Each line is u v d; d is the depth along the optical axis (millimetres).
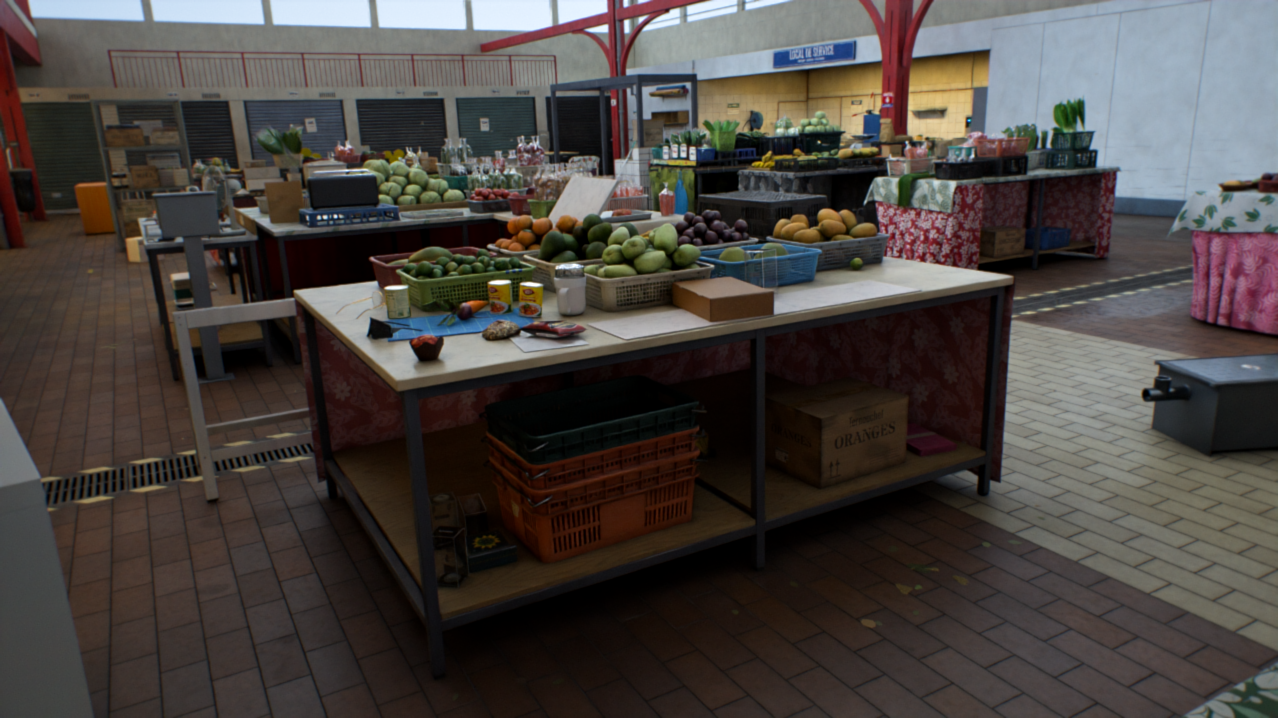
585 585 2665
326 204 5908
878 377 4035
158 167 12295
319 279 7853
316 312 3121
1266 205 5644
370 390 3773
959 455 3444
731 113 21530
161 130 12074
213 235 5600
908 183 7910
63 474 4104
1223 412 3829
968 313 3517
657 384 3053
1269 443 3891
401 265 3314
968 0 19517
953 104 18687
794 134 12147
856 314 2981
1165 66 11581
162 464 4233
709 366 4652
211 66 25649
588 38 31106
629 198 5984
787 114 22366
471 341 2594
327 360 3644
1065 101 12843
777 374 4689
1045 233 8470
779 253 3335
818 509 3088
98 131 11440
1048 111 13097
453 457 3601
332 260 7855
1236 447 3880
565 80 31012
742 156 11784
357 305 3183
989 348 3388
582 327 2597
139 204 11955
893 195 8166
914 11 20838
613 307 2924
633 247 2957
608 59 22078
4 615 1616
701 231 3582
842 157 9969
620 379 3123
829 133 12533
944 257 7787
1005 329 3384
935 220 7789
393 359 2423
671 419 2809
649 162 12333
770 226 3863
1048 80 13022
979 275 3348
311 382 3650
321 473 3761
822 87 22035
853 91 21131
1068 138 8441
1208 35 11089
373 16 27496
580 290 2872
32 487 1606
